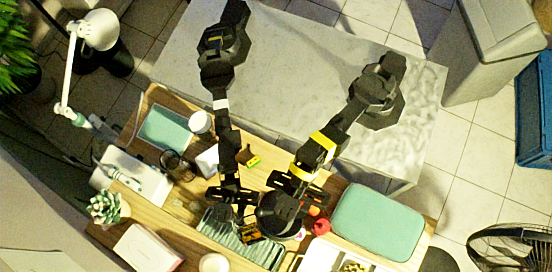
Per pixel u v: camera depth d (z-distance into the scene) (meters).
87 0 2.295
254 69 1.561
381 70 1.052
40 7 2.098
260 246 1.229
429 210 1.928
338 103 1.456
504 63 1.671
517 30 1.486
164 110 1.514
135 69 2.544
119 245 0.790
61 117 2.454
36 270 0.506
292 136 1.424
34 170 1.163
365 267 1.155
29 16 2.500
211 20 1.686
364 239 1.162
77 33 1.414
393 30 2.435
